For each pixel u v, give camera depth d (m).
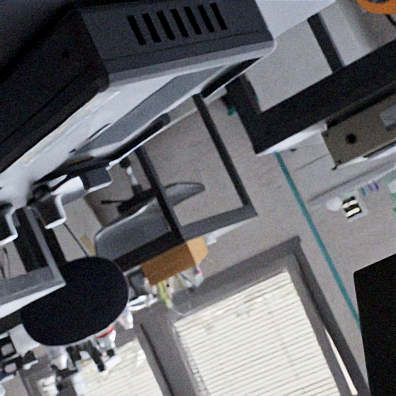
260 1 0.572
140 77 0.428
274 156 4.123
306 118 1.398
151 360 4.503
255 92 4.038
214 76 0.516
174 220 3.001
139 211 3.734
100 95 0.421
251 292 4.246
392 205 3.915
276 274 4.195
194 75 0.490
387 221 3.933
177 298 4.396
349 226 4.008
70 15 0.416
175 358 4.411
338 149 1.461
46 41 0.430
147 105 0.509
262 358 4.220
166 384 4.482
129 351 4.577
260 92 3.698
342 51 3.533
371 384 0.095
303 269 4.124
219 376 4.332
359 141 1.444
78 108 0.431
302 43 3.599
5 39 0.434
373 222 3.960
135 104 0.473
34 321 2.933
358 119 1.442
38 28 0.440
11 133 0.469
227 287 4.275
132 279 3.214
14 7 0.401
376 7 3.510
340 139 1.458
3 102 0.467
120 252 4.098
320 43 2.031
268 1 0.580
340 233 4.030
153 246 3.049
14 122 0.465
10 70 0.458
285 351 4.148
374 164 3.529
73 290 2.963
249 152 4.174
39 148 0.470
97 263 2.991
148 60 0.432
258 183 4.172
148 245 3.057
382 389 0.094
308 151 3.638
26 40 0.448
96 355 3.402
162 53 0.440
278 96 3.667
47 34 0.430
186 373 4.385
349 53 3.522
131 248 4.149
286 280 4.150
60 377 3.793
